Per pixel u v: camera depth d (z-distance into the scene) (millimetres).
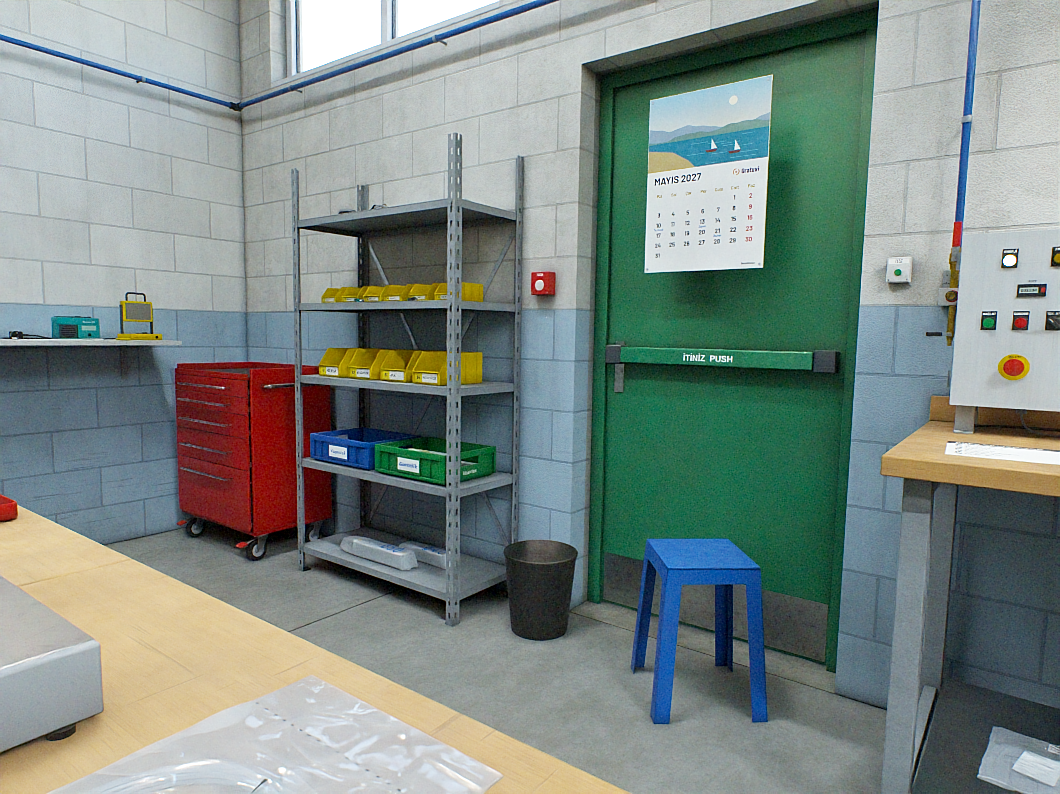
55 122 3115
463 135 2849
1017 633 1809
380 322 3243
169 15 3477
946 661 1914
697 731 1886
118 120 3323
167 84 3429
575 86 2507
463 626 2536
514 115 2684
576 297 2573
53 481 3213
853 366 2130
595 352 2693
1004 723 1650
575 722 1919
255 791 308
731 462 2410
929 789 1402
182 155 3580
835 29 2094
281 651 460
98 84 3243
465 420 2956
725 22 2161
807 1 2011
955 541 1880
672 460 2547
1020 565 1795
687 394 2492
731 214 2188
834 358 2127
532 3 2509
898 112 1891
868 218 1954
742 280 2341
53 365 3178
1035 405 1517
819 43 2142
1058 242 1473
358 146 3250
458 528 2517
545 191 2620
